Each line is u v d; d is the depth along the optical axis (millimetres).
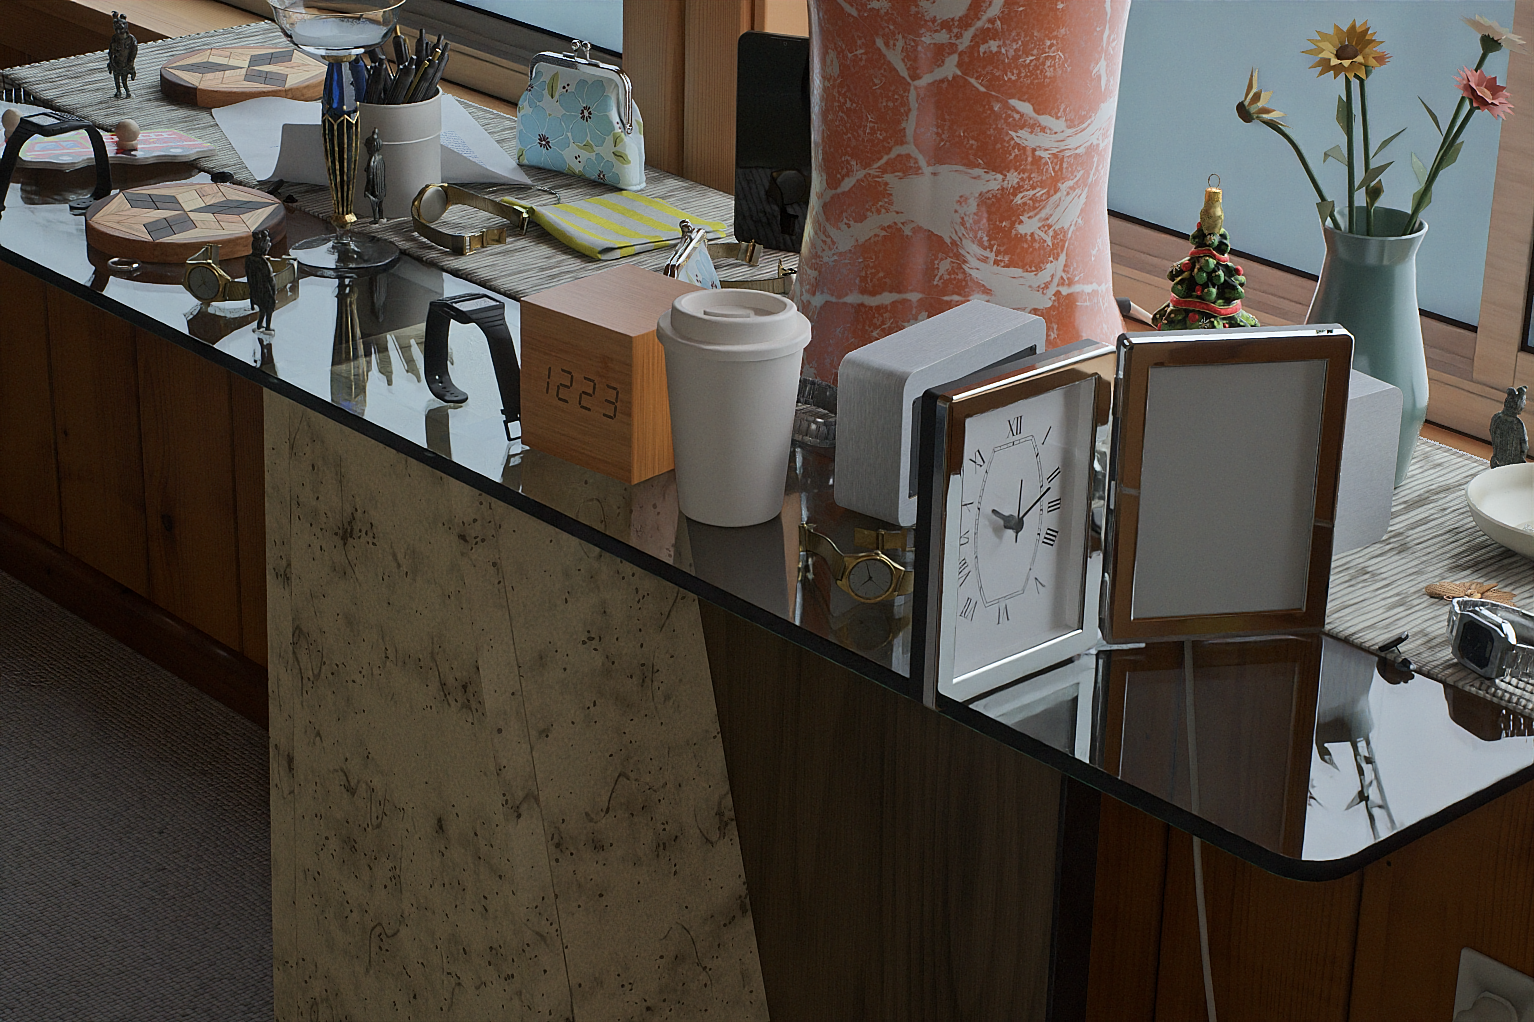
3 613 3605
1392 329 1965
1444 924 2241
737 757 2223
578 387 2009
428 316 2116
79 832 3146
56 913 3003
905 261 2099
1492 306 2204
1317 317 1982
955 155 2064
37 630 3566
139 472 3447
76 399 3510
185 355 3313
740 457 1921
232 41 2918
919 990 2139
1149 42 2427
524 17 2986
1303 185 2352
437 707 2136
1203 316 2082
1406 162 2278
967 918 2084
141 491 3455
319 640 2226
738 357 1885
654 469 2014
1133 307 2241
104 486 3511
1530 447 2200
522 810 2118
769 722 2186
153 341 3355
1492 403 2215
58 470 3588
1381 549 1931
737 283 2317
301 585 2227
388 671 2170
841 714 2127
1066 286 2122
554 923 2139
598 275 2067
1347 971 2323
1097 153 2113
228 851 3118
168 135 2642
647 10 2608
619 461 2003
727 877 2237
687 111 2600
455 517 2072
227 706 3402
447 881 2175
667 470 2024
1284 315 2368
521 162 2604
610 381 1988
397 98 2441
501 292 2330
